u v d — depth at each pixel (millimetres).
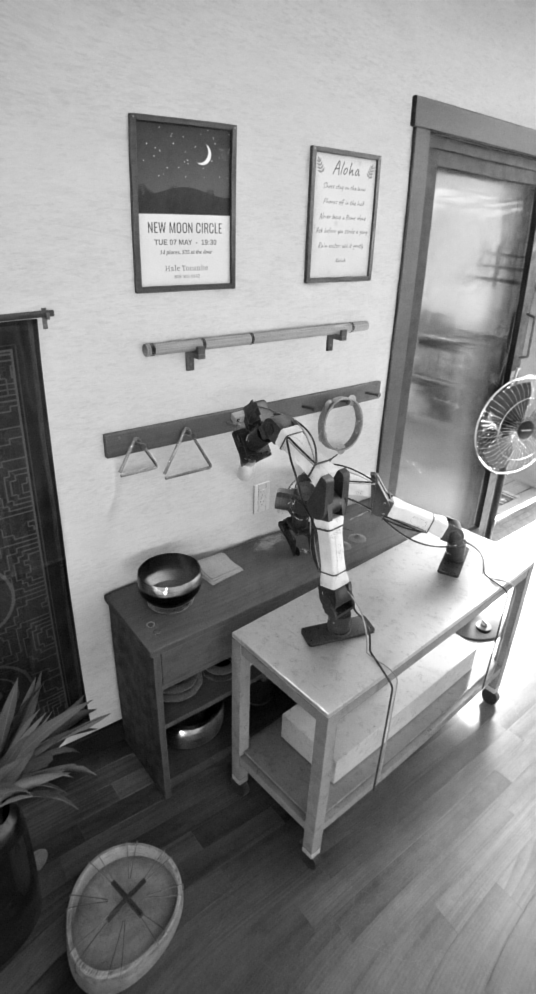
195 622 1622
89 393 1497
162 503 1767
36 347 1356
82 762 1898
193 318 1610
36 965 1387
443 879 1562
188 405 1700
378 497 1808
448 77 1879
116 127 1298
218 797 1802
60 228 1308
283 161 1609
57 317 1379
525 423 2196
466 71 1921
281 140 1580
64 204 1294
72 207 1307
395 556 1931
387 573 1836
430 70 1819
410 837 1680
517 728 2081
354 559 1952
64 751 1393
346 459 2247
